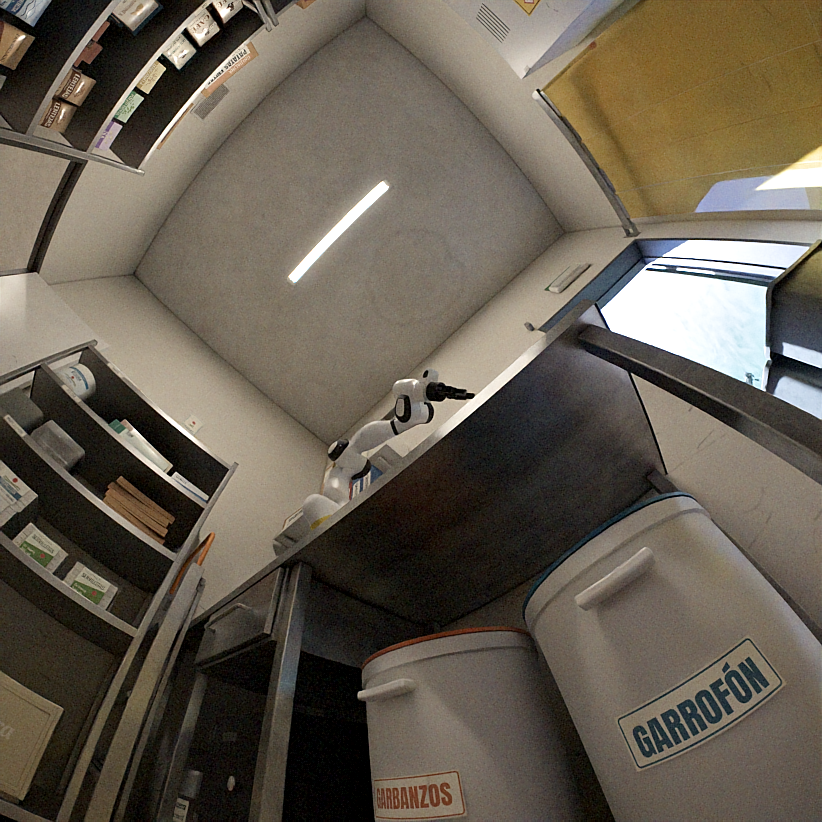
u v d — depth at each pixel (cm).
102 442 98.0
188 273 240.4
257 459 227.8
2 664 34.2
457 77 172.4
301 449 286.1
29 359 94.6
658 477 64.9
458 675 33.8
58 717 27.7
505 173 229.0
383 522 64.3
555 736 26.7
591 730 19.5
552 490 65.3
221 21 69.5
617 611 24.5
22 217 173.5
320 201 229.6
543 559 77.4
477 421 55.5
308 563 68.9
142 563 89.0
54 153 78.0
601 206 182.8
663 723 13.8
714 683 13.1
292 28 127.8
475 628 40.1
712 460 60.9
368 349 290.0
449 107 200.6
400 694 33.7
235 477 196.5
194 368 233.8
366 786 37.8
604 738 17.5
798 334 47.8
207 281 246.3
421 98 195.8
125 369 168.4
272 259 246.2
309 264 244.3
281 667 43.6
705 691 13.1
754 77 38.2
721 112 60.8
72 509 76.2
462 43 134.6
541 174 210.4
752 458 51.5
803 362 53.3
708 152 81.1
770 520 40.5
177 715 70.0
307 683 63.6
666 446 75.3
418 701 31.8
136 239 199.1
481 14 74.6
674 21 44.1
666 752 11.8
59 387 85.6
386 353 293.2
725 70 45.3
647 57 66.7
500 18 71.6
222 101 151.7
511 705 29.6
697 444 67.2
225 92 145.4
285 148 205.6
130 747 35.2
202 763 47.7
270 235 237.0
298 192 224.0
